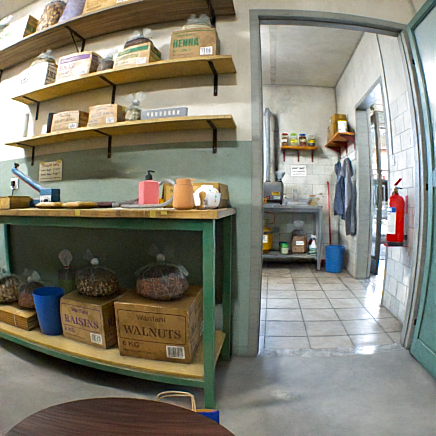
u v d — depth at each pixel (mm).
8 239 1936
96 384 1325
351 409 1122
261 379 1480
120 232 1836
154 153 1779
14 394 1048
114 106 1603
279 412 1173
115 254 1849
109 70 1566
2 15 1897
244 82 1682
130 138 1797
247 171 1708
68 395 1174
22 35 1590
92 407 555
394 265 2345
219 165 1728
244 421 1118
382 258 4833
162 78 1741
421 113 1527
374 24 1532
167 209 1254
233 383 1446
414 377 1272
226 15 1663
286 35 3014
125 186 1816
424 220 1564
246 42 1665
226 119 1510
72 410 526
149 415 560
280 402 1254
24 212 1268
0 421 814
